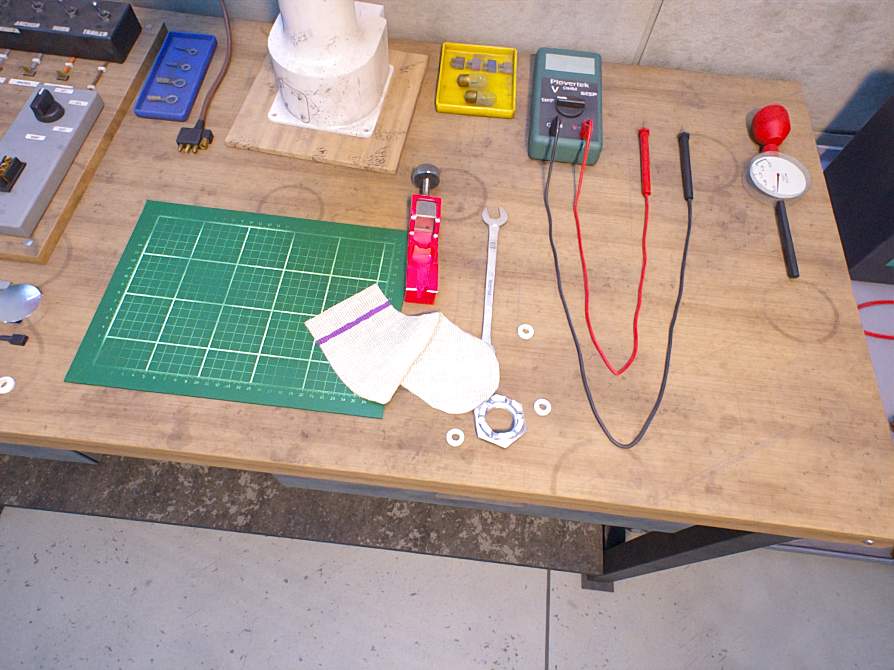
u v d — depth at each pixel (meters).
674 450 0.530
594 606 1.288
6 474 1.227
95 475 1.234
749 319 0.600
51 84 0.688
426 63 0.748
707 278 0.622
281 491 1.236
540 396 0.549
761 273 0.628
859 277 0.730
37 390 0.529
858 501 0.516
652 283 0.615
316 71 0.620
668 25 0.743
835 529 0.504
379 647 1.231
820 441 0.541
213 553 1.302
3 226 0.571
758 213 0.667
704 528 0.771
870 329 0.707
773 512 0.508
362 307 0.578
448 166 0.679
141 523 1.325
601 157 0.698
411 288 0.566
